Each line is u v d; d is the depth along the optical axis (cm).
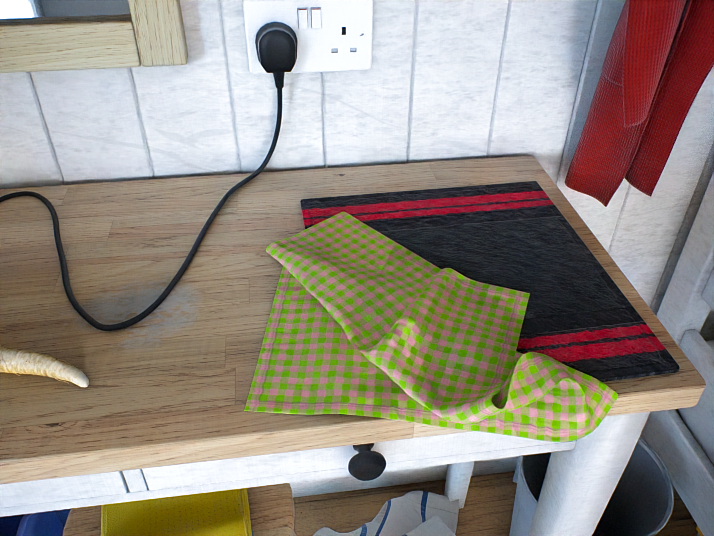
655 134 82.5
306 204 75.6
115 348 57.1
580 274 65.3
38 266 66.5
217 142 80.5
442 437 59.5
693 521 125.3
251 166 83.1
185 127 78.7
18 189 78.8
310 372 54.6
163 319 60.1
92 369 55.1
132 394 52.9
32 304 61.7
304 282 62.8
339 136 82.3
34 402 52.1
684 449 105.3
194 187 79.4
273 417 51.1
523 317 59.9
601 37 79.0
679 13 65.5
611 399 53.0
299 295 62.7
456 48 77.2
